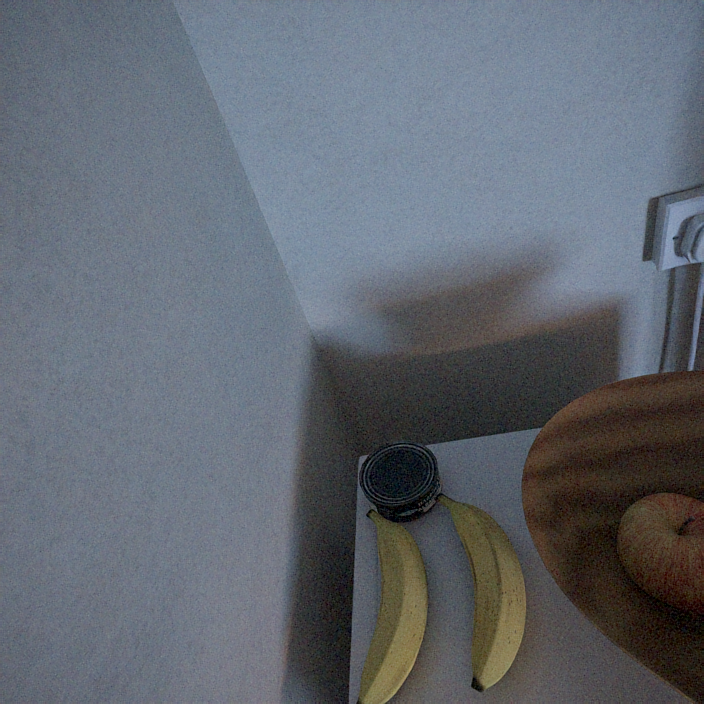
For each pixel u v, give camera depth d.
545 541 0.394
